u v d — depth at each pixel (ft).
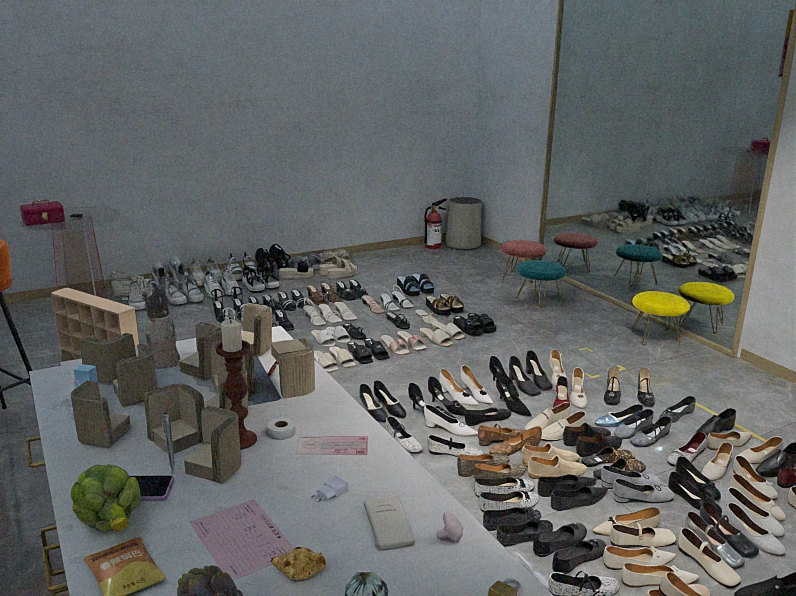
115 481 4.320
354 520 4.546
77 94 15.266
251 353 5.928
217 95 16.650
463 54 19.332
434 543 4.358
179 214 17.095
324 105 17.947
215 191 17.331
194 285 16.532
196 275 17.028
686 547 8.638
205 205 17.323
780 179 12.560
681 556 8.657
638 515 9.235
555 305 16.297
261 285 16.682
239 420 5.261
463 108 19.855
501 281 17.732
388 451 5.281
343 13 17.441
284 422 5.507
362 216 19.426
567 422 11.093
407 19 18.266
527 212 18.802
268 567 4.140
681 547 8.707
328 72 17.729
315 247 19.054
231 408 5.260
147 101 15.974
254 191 17.790
